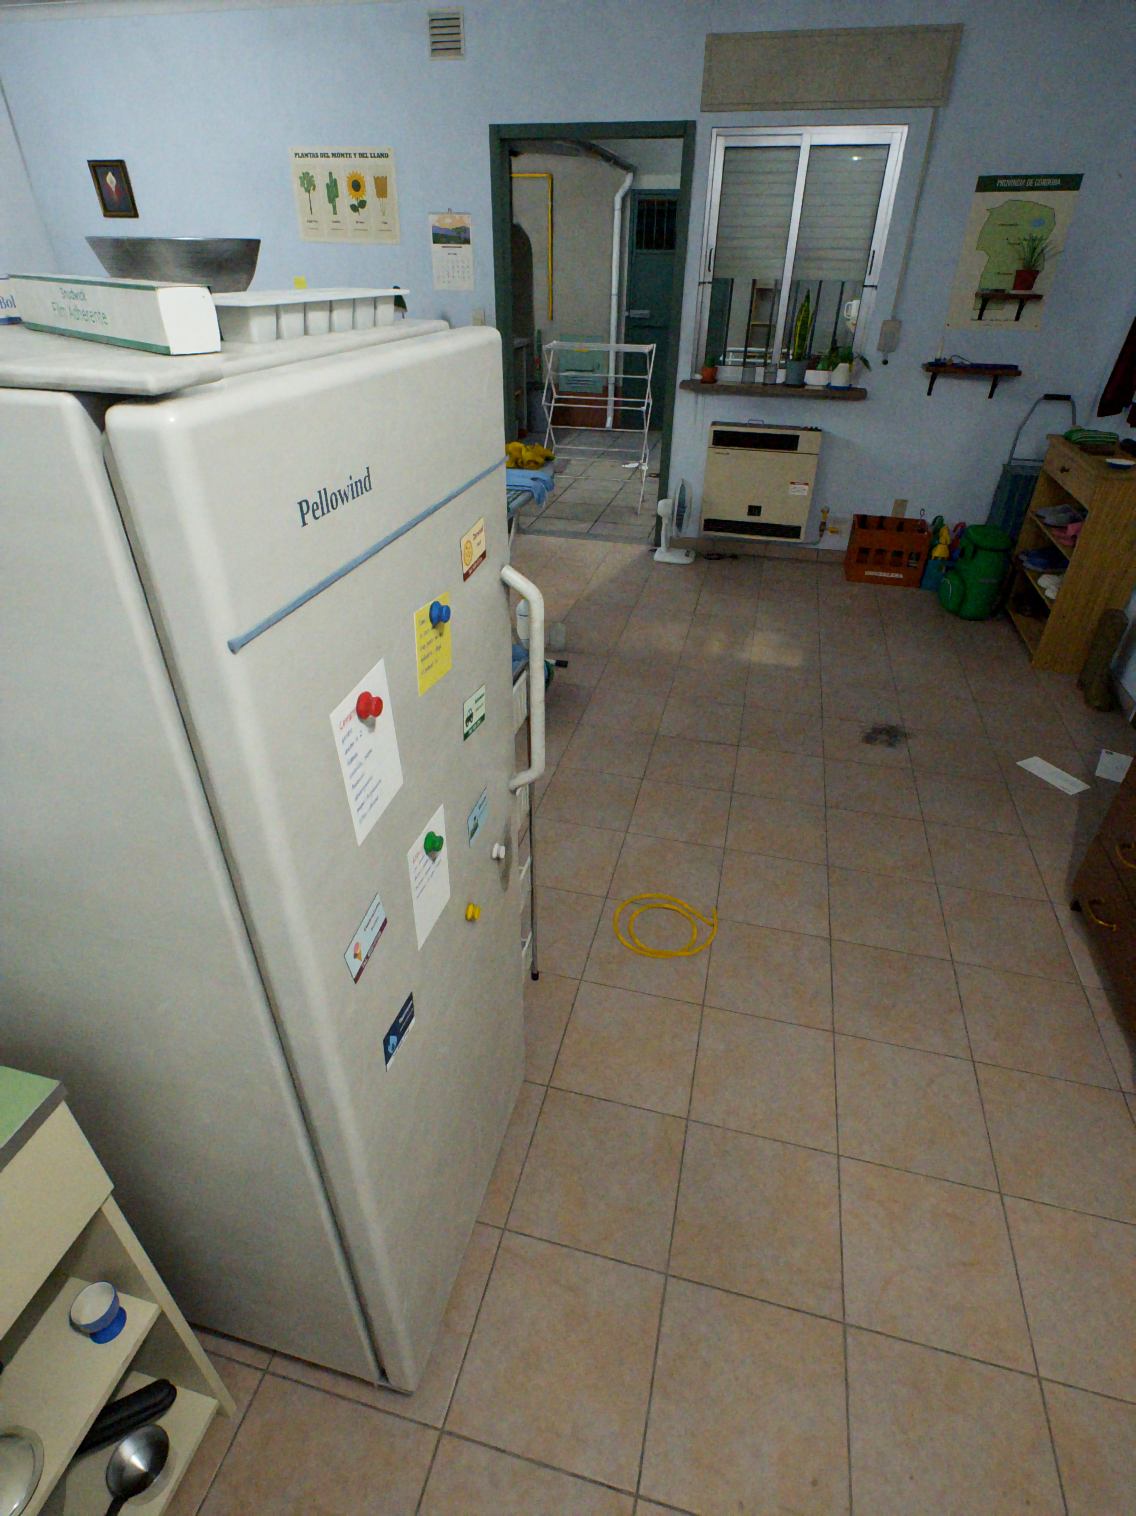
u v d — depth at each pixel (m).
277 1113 0.816
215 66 4.090
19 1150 0.732
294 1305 1.108
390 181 4.171
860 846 2.431
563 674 3.390
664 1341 1.321
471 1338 1.322
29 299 0.715
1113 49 3.269
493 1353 1.304
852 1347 1.317
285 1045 0.763
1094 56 3.293
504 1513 1.139
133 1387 1.196
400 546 0.716
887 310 3.939
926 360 4.010
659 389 7.653
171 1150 0.930
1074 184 3.519
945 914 2.185
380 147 4.100
